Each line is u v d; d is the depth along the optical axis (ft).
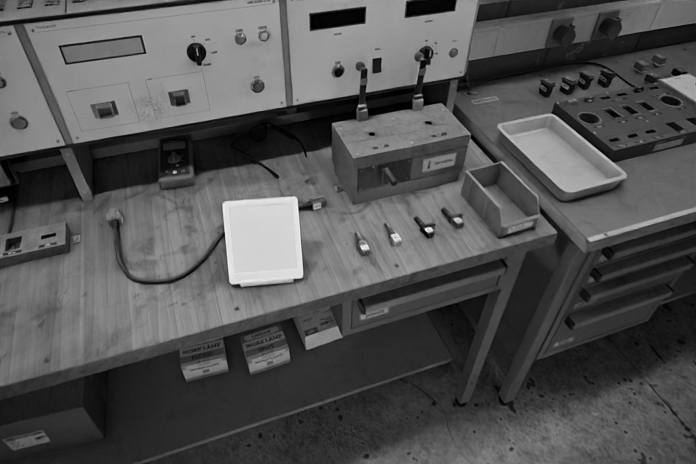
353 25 3.815
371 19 3.832
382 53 4.057
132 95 3.593
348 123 4.107
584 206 4.161
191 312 3.357
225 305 3.401
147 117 3.739
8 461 4.941
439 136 3.995
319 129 4.900
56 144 3.639
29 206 4.066
